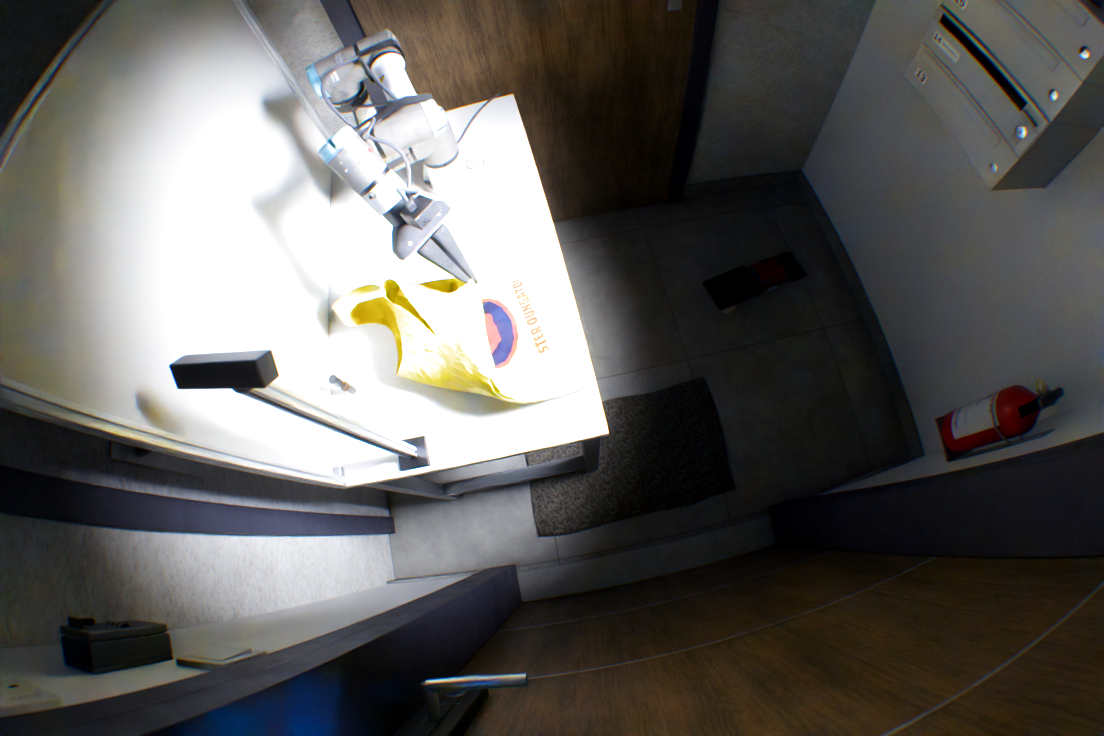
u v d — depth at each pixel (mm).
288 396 480
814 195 1686
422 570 1533
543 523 1523
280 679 317
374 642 490
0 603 293
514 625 1098
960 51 540
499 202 1025
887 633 407
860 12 945
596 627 919
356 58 661
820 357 1551
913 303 1247
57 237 324
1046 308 683
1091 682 115
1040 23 321
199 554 709
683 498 1476
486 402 879
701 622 757
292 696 317
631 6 976
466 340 767
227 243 656
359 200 1100
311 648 447
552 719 470
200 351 558
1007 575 365
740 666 493
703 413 1556
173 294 516
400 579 1479
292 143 933
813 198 1701
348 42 942
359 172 598
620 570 1436
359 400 921
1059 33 293
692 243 1776
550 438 840
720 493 1461
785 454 1468
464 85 1171
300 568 1021
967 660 257
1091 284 524
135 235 449
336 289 1019
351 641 483
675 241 1789
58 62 280
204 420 539
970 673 236
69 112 323
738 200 1811
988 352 928
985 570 420
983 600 346
